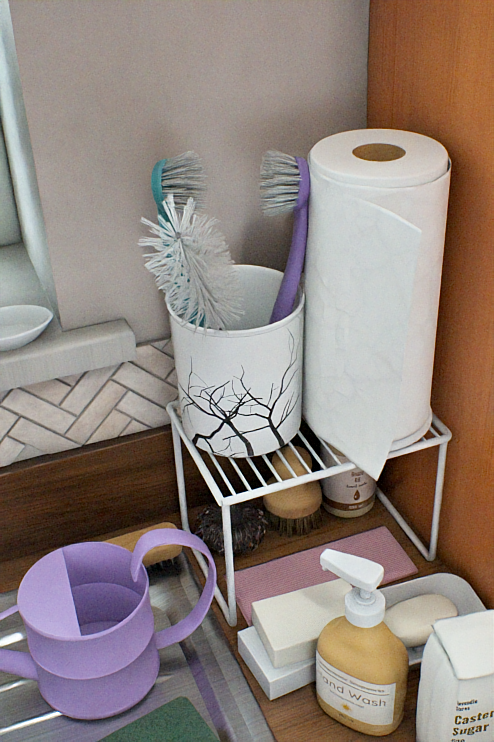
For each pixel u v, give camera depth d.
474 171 0.728
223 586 0.929
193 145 0.828
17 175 0.930
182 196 0.762
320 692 0.793
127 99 0.785
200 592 0.918
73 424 0.924
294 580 0.925
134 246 0.857
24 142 0.815
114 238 0.845
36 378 0.854
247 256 0.907
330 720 0.798
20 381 0.850
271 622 0.822
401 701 0.769
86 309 0.872
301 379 0.831
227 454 0.825
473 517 0.862
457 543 0.904
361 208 0.705
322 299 0.772
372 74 0.844
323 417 0.833
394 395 0.765
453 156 0.751
